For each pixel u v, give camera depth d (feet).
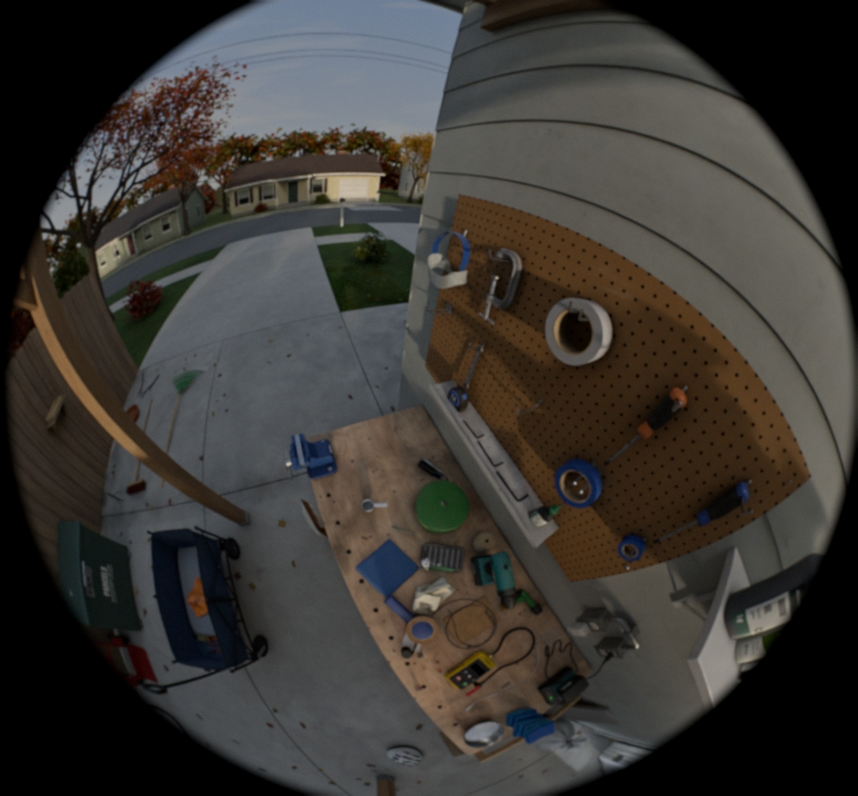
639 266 0.838
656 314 0.840
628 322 1.000
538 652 1.536
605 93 0.402
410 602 2.033
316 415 6.928
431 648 1.639
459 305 2.370
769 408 0.321
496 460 2.194
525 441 1.994
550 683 1.123
